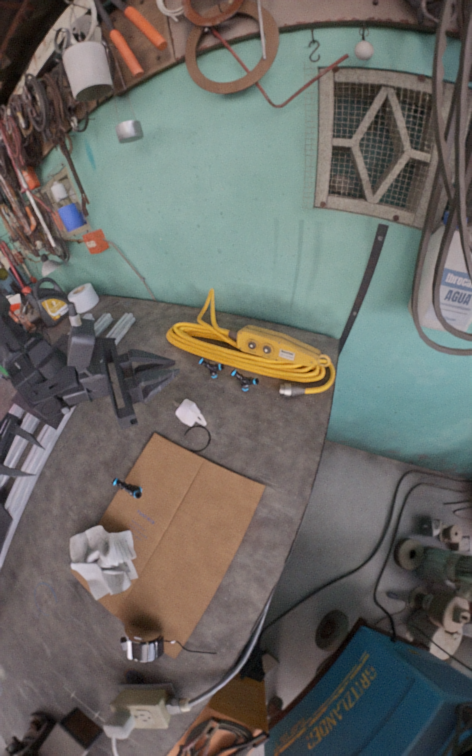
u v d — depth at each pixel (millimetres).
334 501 998
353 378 737
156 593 239
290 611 615
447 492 803
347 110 212
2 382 690
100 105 268
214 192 440
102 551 259
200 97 240
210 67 176
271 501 348
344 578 680
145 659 123
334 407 944
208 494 368
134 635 159
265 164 339
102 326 790
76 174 441
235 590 242
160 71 188
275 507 339
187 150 362
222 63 165
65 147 356
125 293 993
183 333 641
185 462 418
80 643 144
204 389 545
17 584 201
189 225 552
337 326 603
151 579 258
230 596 235
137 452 445
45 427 465
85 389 235
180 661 146
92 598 220
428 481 900
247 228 493
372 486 998
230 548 294
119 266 840
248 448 428
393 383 645
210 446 441
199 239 581
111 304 947
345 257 432
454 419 576
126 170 449
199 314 709
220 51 142
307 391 477
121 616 200
